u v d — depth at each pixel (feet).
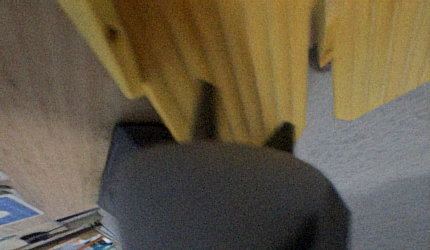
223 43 0.180
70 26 0.171
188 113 0.213
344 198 0.763
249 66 0.203
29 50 0.174
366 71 0.346
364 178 0.658
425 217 0.683
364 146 0.574
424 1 0.264
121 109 0.313
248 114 0.243
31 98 0.219
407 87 0.355
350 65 0.344
